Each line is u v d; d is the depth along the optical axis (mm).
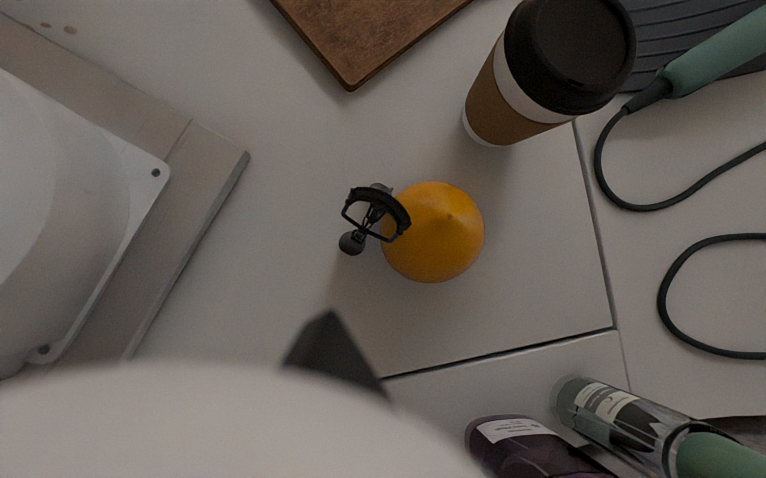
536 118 217
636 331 299
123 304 237
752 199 322
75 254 195
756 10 288
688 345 305
